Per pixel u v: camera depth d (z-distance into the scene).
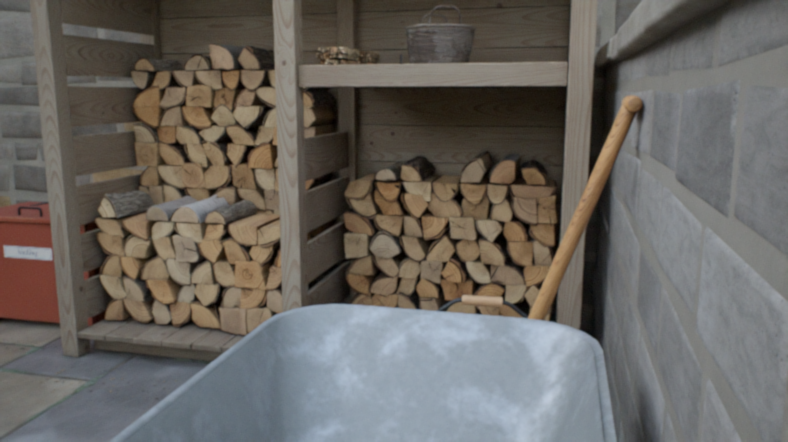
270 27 2.848
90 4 2.541
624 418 1.421
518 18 2.593
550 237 2.451
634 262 1.359
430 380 1.210
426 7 2.672
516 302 2.536
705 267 0.705
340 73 2.130
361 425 1.179
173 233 2.553
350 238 2.631
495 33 2.624
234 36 2.895
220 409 1.019
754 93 0.561
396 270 2.619
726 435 0.591
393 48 2.733
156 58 2.966
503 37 2.619
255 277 2.448
